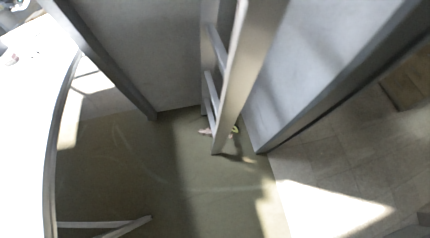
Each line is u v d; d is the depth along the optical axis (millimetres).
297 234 874
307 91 403
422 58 873
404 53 189
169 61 799
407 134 1151
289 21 370
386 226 821
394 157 1063
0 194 296
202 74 779
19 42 712
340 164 1073
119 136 1213
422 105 1231
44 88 476
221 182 1055
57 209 933
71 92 1446
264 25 195
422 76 923
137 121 1269
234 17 606
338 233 849
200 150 1157
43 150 365
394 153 1079
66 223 720
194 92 1139
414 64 961
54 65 535
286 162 1102
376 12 157
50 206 331
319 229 876
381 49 188
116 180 1058
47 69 527
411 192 912
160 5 492
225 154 1141
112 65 676
